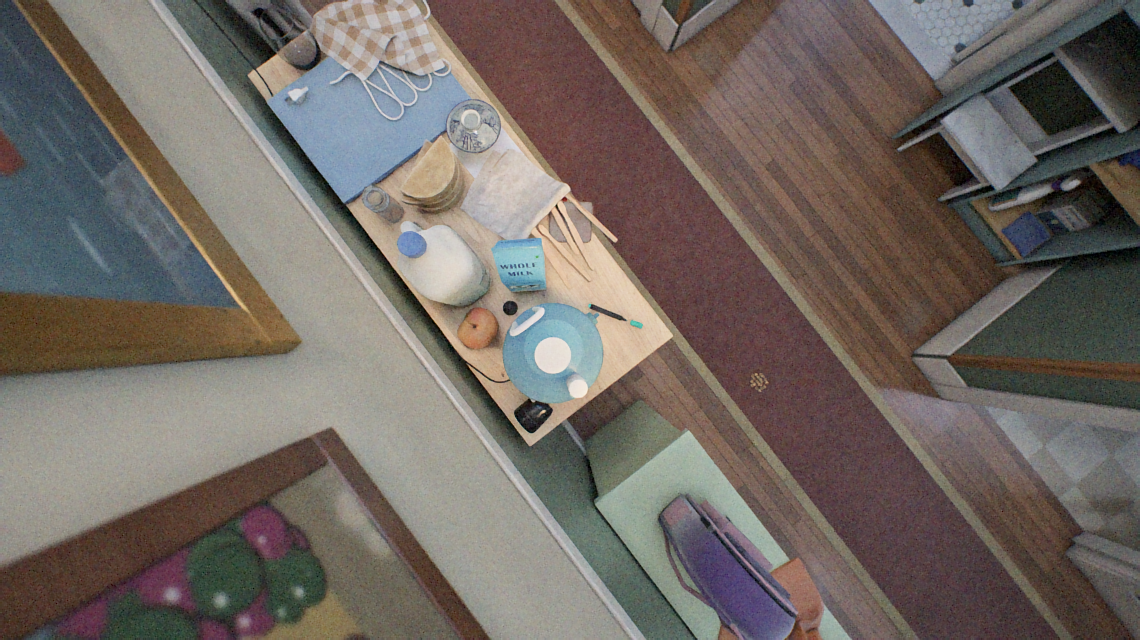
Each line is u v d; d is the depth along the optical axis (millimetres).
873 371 1675
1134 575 1466
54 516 155
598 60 1714
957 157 1713
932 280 1692
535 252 578
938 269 1694
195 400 242
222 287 309
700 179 1697
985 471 1662
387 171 806
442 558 347
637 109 1707
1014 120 1540
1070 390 1207
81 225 235
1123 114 1231
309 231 591
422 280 596
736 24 1730
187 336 245
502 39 1715
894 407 1670
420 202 745
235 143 570
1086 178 1505
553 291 816
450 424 565
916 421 1668
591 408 1661
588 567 644
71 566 137
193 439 224
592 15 1727
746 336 1672
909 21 1736
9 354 162
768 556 1034
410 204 754
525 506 605
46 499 157
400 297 775
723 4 1646
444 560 347
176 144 425
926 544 1643
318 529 237
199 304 276
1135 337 1113
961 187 1634
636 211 1690
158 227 292
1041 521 1655
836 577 1641
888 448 1658
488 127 754
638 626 691
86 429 184
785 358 1670
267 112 836
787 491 1653
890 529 1645
